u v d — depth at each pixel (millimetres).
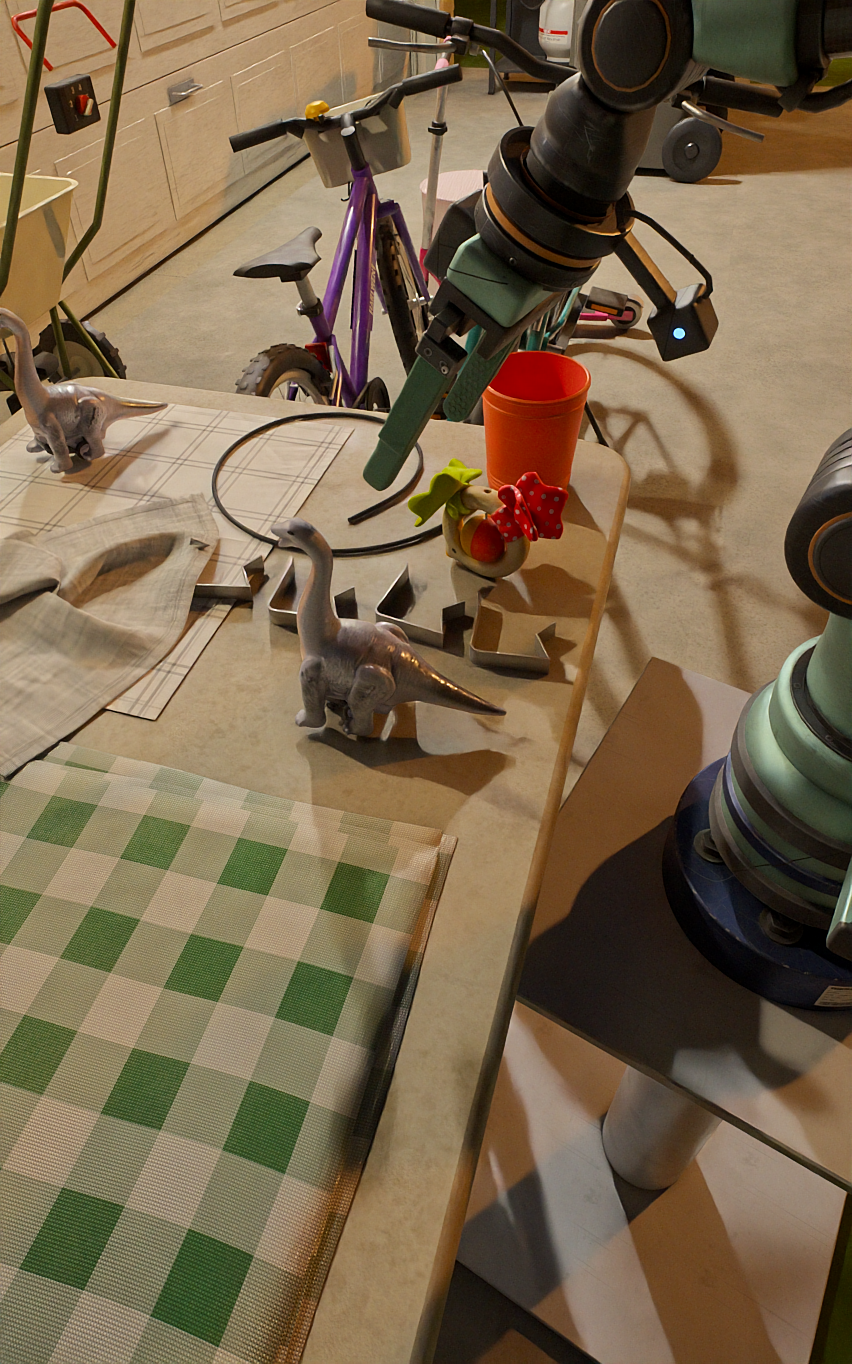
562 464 680
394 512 702
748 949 505
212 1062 390
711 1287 909
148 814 488
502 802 495
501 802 495
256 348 2581
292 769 516
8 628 606
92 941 434
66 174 2534
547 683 562
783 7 277
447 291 392
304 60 3808
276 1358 315
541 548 664
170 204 3068
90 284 2741
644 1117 843
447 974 423
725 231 3214
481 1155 1005
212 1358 314
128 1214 348
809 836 444
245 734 537
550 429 646
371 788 505
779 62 288
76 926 440
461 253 376
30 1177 359
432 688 513
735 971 527
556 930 563
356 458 762
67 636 592
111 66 2634
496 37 1166
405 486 720
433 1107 379
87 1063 392
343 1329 323
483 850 473
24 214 1699
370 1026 400
